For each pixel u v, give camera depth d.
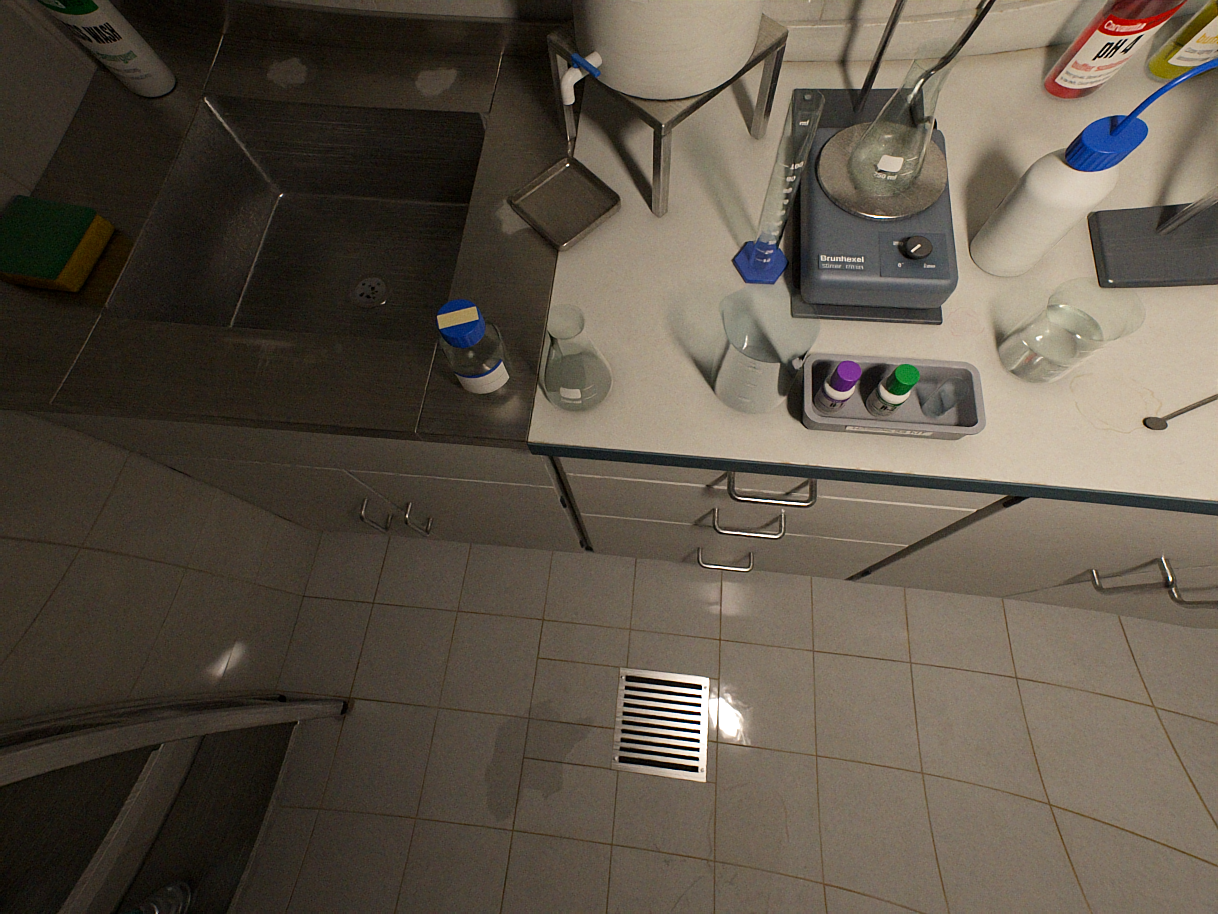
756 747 1.362
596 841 1.314
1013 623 1.429
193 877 1.175
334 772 1.392
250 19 0.967
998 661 1.401
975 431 0.647
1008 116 0.851
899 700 1.381
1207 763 1.340
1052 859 1.283
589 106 0.908
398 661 1.471
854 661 1.415
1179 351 0.711
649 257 0.802
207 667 1.241
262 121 0.982
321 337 0.784
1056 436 0.681
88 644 1.005
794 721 1.376
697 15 0.621
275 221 1.103
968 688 1.384
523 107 0.914
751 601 1.475
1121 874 1.281
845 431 0.687
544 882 1.294
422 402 0.741
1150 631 1.418
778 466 0.690
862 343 0.737
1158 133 0.819
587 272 0.799
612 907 1.273
